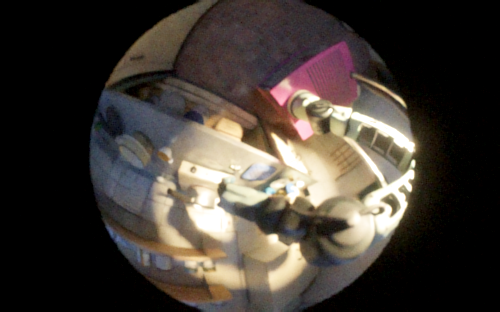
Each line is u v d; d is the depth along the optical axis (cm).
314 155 105.5
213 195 42.2
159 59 20.4
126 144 12.1
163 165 36.3
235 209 12.3
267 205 10.0
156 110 16.9
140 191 29.3
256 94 89.4
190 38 26.7
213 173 41.0
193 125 24.7
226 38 37.6
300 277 22.1
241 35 36.8
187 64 49.0
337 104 42.5
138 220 18.2
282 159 59.0
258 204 11.3
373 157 38.1
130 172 28.0
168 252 15.4
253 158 39.8
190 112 58.2
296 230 6.0
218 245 42.5
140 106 12.8
